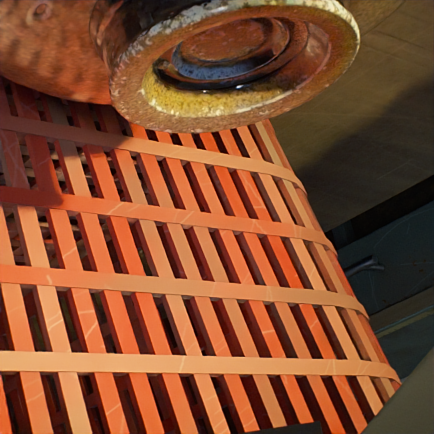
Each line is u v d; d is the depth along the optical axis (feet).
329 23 0.821
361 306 1.331
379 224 6.657
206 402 1.066
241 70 0.898
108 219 1.117
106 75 0.927
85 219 1.092
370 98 1.495
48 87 0.948
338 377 1.202
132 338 1.050
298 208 1.322
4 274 0.994
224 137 1.298
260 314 1.177
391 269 5.013
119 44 0.820
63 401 0.967
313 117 1.508
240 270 1.194
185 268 1.143
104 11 0.828
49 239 1.653
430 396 0.380
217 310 1.561
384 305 5.017
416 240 4.947
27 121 1.111
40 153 1.101
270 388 1.129
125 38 0.814
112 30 0.828
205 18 0.780
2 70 0.926
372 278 5.072
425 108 1.558
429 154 1.702
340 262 5.192
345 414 1.186
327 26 0.826
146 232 1.136
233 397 1.091
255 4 0.780
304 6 0.794
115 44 0.825
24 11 0.837
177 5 0.789
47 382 1.793
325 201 1.776
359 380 1.221
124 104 0.861
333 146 1.603
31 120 1.115
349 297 1.295
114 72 0.824
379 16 0.958
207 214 1.206
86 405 1.734
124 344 1.040
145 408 1.016
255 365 1.131
